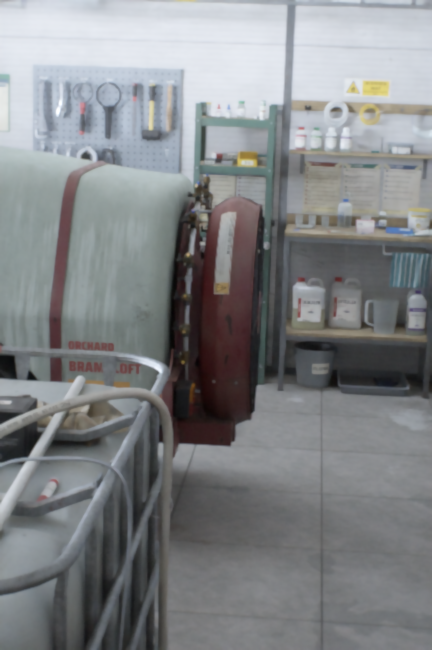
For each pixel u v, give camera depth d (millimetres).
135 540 2031
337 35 6536
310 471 5249
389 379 6826
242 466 5286
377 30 6512
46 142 6783
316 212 6749
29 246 4086
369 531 4573
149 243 4080
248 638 3670
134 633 2104
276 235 6800
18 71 6732
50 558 1606
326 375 6664
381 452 5548
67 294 4032
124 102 6697
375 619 3827
